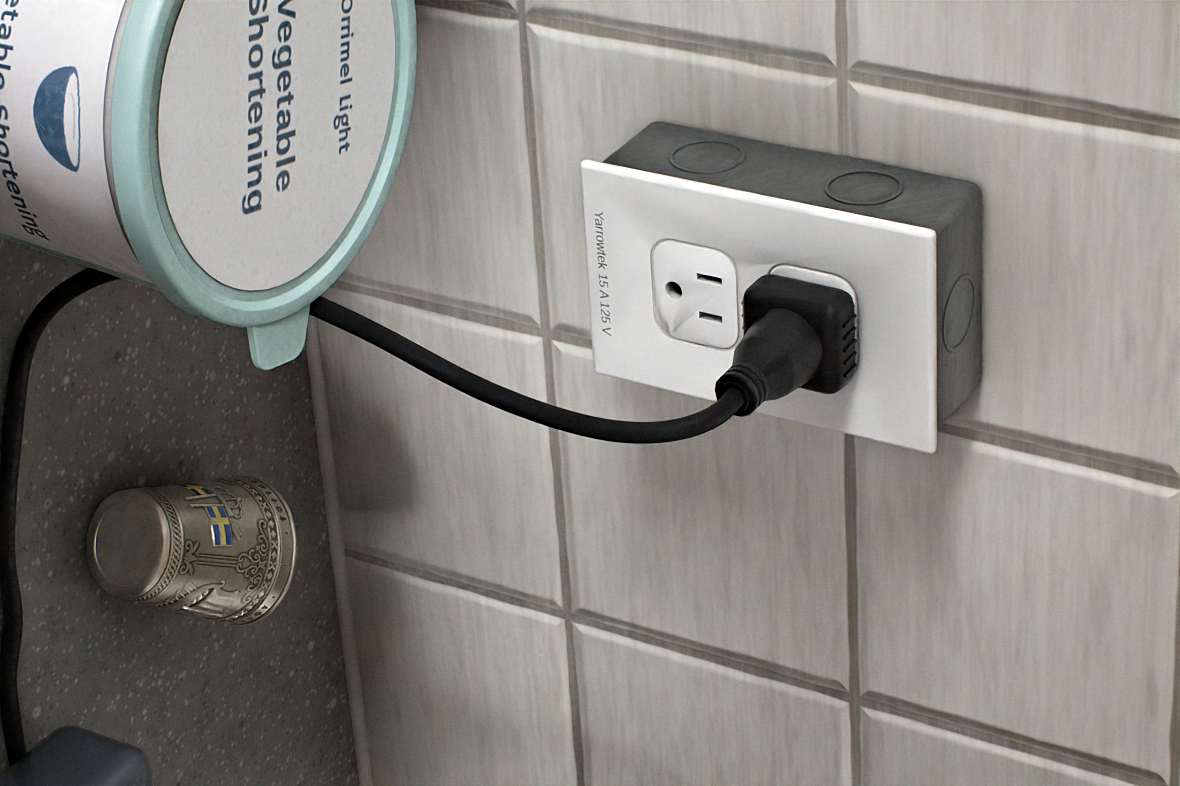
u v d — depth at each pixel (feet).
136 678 3.195
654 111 2.948
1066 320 2.805
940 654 3.077
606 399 3.159
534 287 3.139
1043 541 2.940
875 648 3.120
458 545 3.381
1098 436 2.847
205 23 2.501
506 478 3.291
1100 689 2.987
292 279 2.696
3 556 2.929
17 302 2.892
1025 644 3.012
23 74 2.520
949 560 3.013
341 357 3.340
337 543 3.475
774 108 2.870
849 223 2.718
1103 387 2.818
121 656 3.163
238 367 3.241
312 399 3.380
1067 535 2.921
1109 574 2.916
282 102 2.622
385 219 3.207
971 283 2.801
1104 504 2.880
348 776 3.625
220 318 2.601
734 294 2.827
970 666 3.063
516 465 3.274
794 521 3.099
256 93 2.585
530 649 3.397
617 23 2.922
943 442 2.948
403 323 3.265
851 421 2.823
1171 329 2.749
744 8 2.835
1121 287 2.756
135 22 2.442
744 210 2.775
